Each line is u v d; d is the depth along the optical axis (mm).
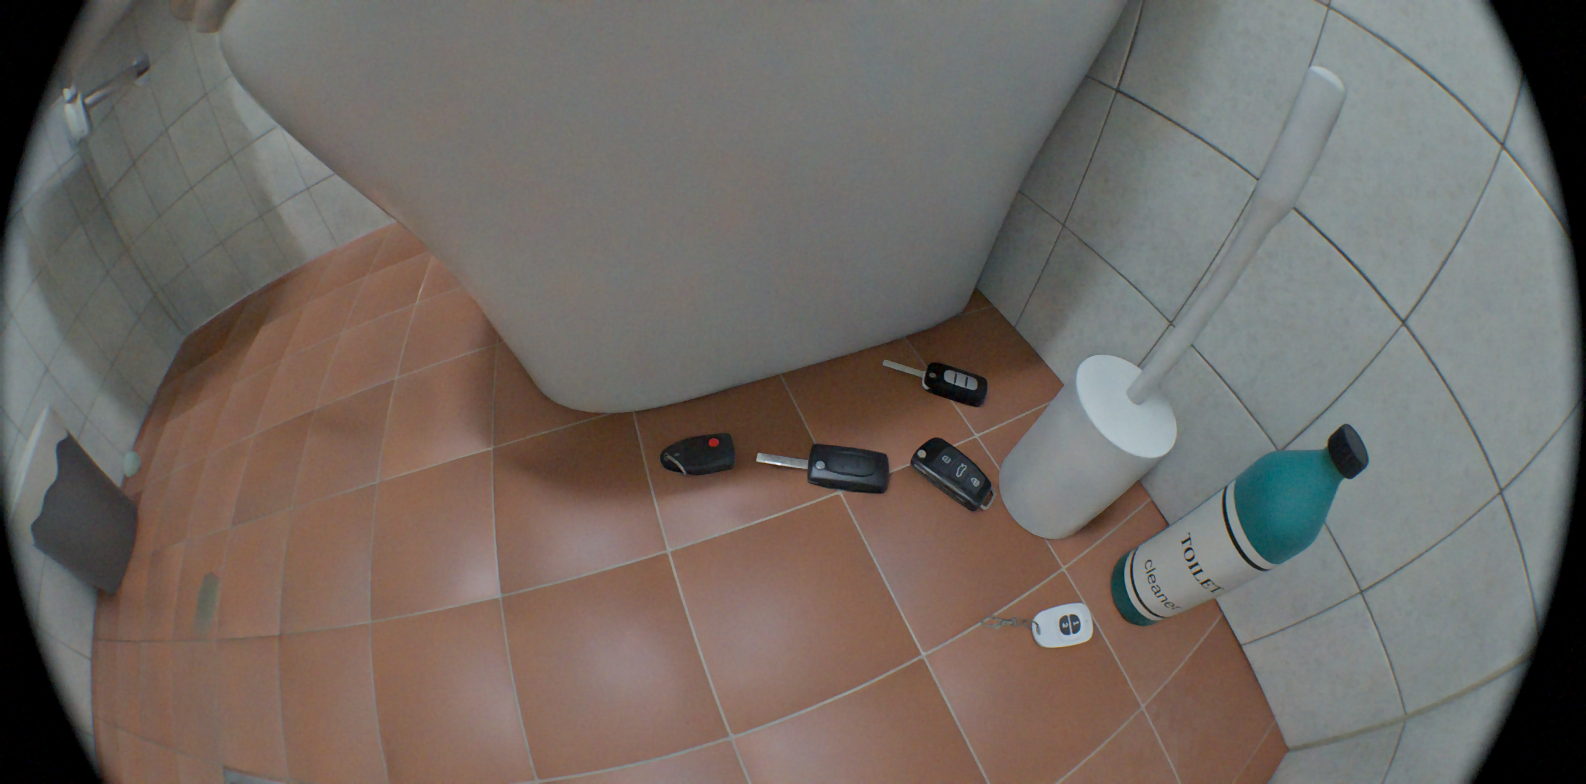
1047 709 253
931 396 443
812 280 362
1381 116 83
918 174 303
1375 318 131
